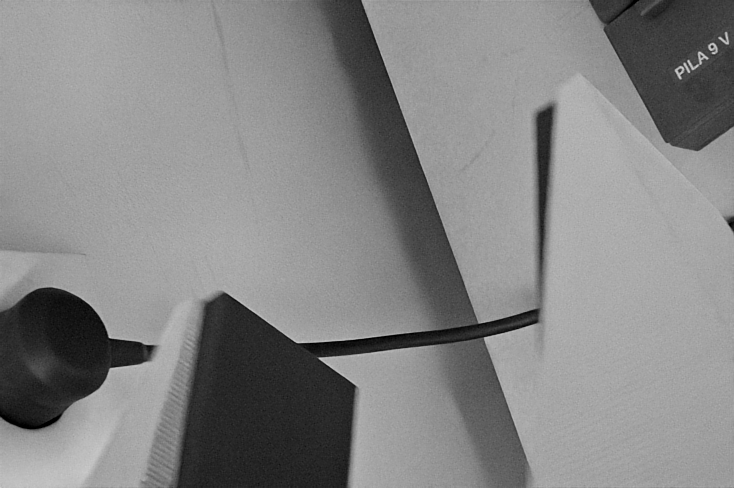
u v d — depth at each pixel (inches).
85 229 23.21
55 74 24.26
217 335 3.56
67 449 18.73
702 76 22.05
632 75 22.78
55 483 18.34
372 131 30.49
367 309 27.68
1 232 21.88
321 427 3.70
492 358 25.34
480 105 25.74
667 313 2.43
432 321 29.06
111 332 22.64
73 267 20.22
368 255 28.47
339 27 31.35
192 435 3.39
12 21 24.05
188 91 26.64
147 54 26.25
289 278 26.40
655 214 2.62
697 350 2.32
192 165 25.82
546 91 24.95
